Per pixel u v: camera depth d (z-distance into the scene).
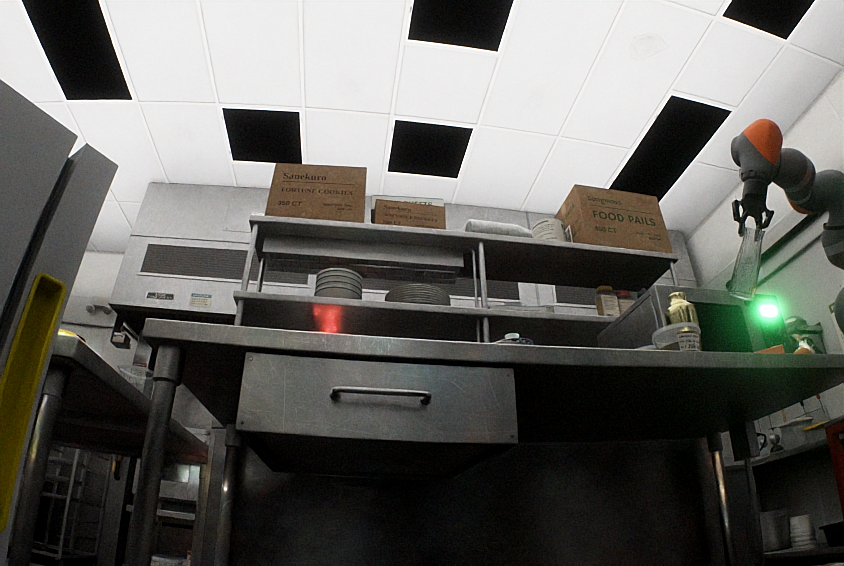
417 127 3.429
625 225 2.169
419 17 2.650
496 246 2.063
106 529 3.000
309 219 1.955
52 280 0.356
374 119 3.375
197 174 3.860
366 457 1.066
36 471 0.785
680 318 1.195
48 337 0.343
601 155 3.610
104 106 3.157
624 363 0.945
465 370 0.909
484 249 2.085
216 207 3.876
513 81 3.047
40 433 0.817
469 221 2.142
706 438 1.712
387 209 2.083
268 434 0.821
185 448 1.878
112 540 2.972
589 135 3.433
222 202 3.906
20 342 0.332
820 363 1.011
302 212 1.986
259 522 1.405
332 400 0.851
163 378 0.839
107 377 0.989
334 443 0.928
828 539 2.164
